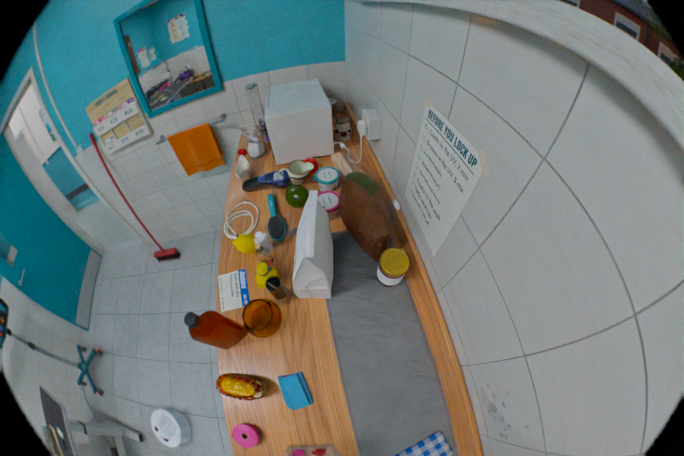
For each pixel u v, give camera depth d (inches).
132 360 42.89
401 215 27.54
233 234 29.01
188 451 29.86
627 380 2.35
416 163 21.09
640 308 2.87
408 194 24.70
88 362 33.32
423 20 12.28
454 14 9.12
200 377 44.48
